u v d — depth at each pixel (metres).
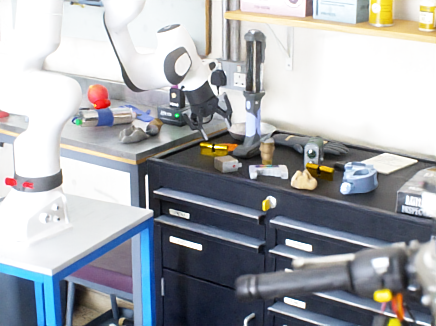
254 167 2.506
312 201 2.323
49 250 2.216
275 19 2.629
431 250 1.112
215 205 2.478
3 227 2.267
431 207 1.144
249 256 2.484
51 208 2.306
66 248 2.228
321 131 2.865
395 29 2.460
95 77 3.370
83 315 3.620
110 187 3.456
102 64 3.335
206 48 3.011
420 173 2.326
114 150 2.737
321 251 2.344
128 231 2.384
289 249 2.403
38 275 2.137
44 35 2.217
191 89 2.617
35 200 2.278
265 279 1.238
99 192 3.497
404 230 2.189
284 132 2.865
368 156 2.661
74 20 3.318
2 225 2.268
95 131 2.912
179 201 2.540
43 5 2.206
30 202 2.273
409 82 2.652
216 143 2.780
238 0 2.916
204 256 2.577
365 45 2.707
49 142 2.273
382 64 2.689
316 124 2.869
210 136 2.822
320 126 2.863
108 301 3.601
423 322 2.185
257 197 2.421
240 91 3.008
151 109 3.170
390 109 2.708
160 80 2.498
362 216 2.248
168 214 2.619
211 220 2.531
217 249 2.543
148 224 2.465
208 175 2.495
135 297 2.861
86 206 2.502
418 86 2.639
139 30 3.151
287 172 2.468
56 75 2.232
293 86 2.886
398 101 2.687
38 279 2.141
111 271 2.994
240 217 2.429
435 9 2.419
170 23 3.066
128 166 2.754
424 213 2.184
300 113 2.894
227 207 2.464
